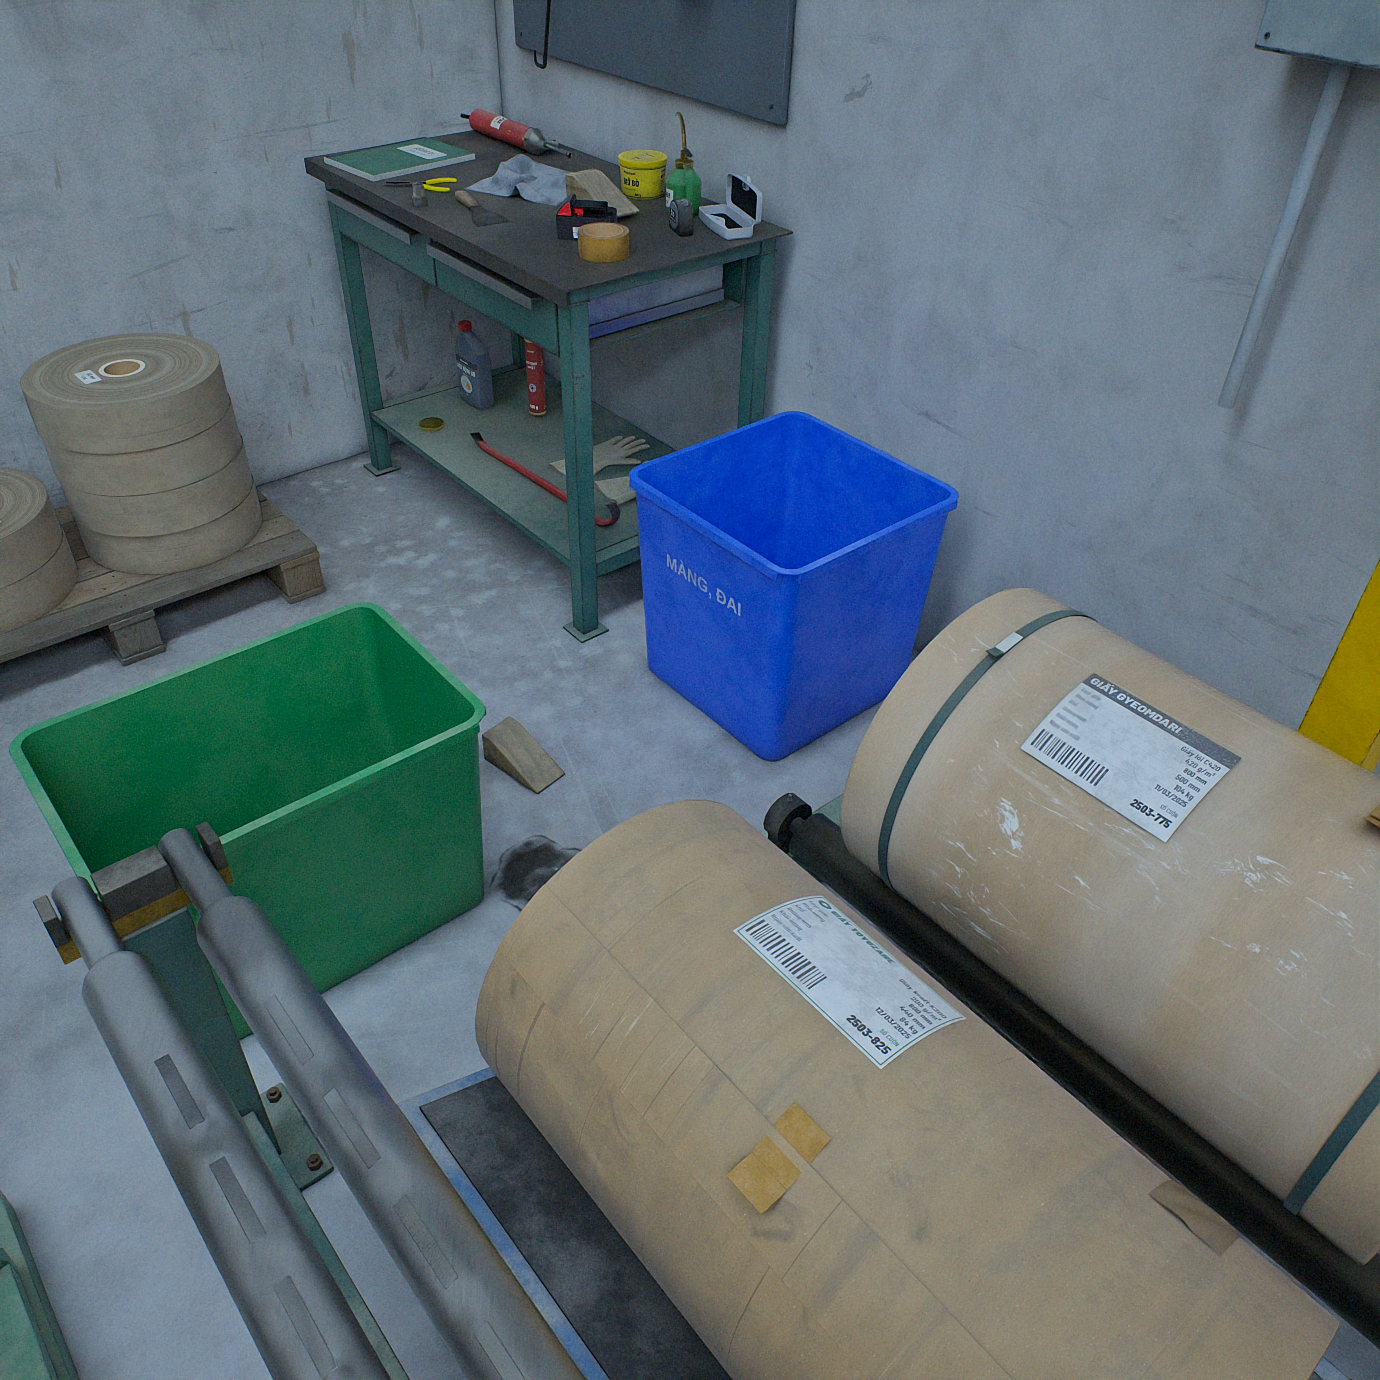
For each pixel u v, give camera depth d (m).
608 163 2.847
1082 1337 0.904
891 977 1.187
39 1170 1.680
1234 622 2.040
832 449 2.527
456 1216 0.990
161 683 1.859
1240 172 1.737
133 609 2.548
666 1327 1.251
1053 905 1.415
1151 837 1.353
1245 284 1.796
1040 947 1.447
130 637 2.577
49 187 2.559
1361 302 1.678
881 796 1.591
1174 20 1.725
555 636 2.729
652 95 2.674
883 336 2.414
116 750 1.862
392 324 3.267
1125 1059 1.419
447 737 1.770
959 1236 0.967
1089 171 1.922
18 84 2.429
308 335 3.122
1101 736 1.431
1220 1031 1.282
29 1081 1.791
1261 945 1.261
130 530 2.572
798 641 2.199
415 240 2.601
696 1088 1.107
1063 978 1.436
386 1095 1.089
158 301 2.828
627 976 1.189
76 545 2.743
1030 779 1.448
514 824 2.246
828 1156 1.032
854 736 2.473
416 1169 1.018
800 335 2.605
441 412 3.219
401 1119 1.068
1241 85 1.689
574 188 2.514
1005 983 1.686
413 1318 1.534
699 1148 1.086
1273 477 1.882
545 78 2.960
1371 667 1.623
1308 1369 0.894
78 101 2.513
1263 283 1.704
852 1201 1.006
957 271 2.205
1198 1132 1.405
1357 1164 1.196
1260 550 1.949
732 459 2.515
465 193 2.560
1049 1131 1.049
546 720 2.491
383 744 2.215
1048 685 1.498
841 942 1.214
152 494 2.529
